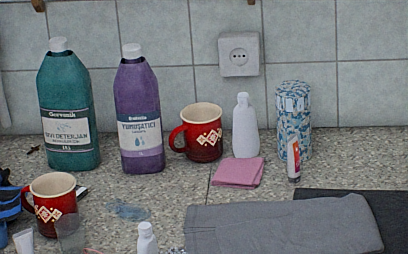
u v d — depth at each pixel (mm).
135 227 2214
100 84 2493
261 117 2496
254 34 2392
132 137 2341
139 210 2264
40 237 2208
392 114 2467
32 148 2505
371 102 2459
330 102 2467
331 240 2095
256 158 2373
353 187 2281
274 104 2480
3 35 2459
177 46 2438
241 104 2356
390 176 2307
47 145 2401
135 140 2344
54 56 2317
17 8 2429
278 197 2270
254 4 2369
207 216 2221
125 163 2375
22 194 2218
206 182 2337
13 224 2254
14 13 2434
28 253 2053
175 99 2494
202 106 2422
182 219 2227
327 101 2466
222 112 2499
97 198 2315
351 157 2381
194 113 2424
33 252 2063
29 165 2448
